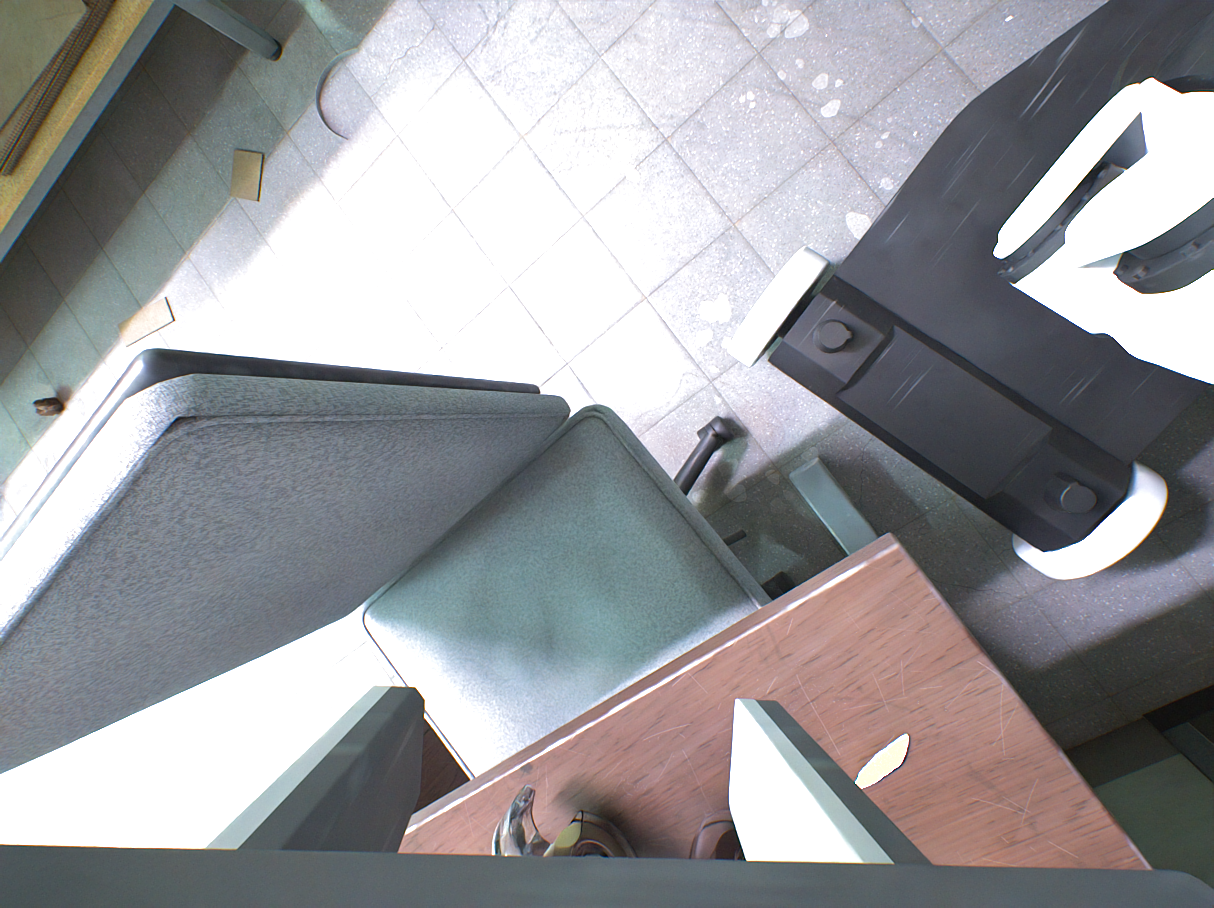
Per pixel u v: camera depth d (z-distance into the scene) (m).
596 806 0.372
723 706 0.341
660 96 1.024
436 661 0.726
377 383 0.391
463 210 1.154
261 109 1.265
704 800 0.350
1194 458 0.862
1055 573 0.802
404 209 1.192
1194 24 0.665
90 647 0.329
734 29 0.978
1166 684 0.903
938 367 0.775
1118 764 0.875
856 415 0.816
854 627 0.315
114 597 0.300
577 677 0.682
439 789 0.960
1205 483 0.862
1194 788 0.779
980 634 0.970
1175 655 0.896
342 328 1.266
